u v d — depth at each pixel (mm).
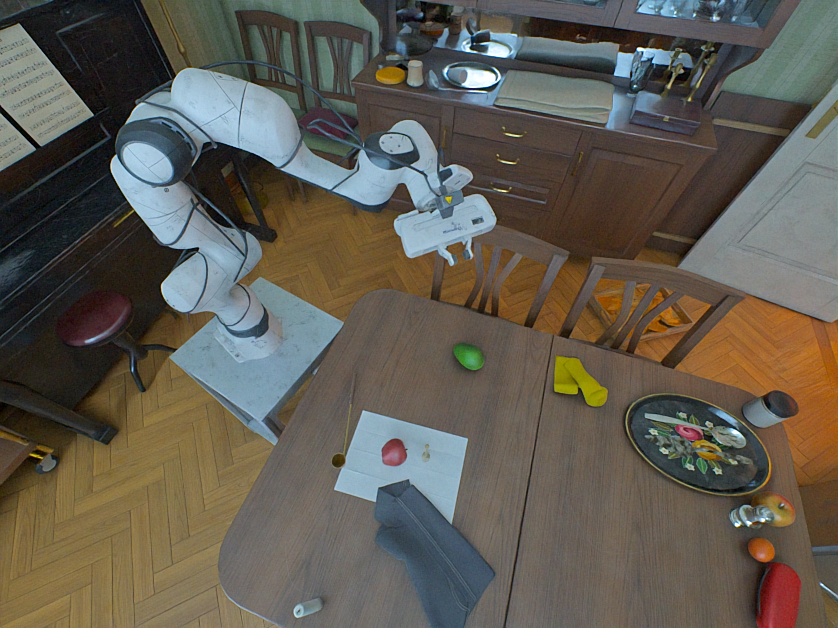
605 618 784
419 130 776
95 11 1389
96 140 1512
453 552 842
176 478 1621
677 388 1087
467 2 1601
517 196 2118
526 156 1912
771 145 1878
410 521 874
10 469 1443
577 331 2090
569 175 1915
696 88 1740
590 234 2147
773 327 2127
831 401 1874
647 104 1681
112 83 1509
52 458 1610
